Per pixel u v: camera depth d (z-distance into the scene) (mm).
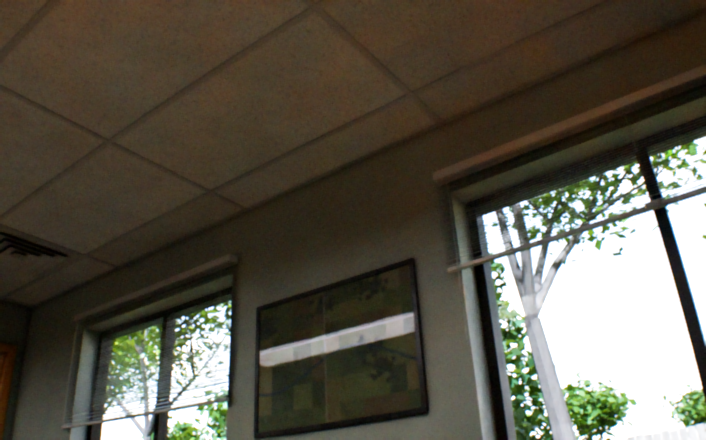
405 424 2189
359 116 2541
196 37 2080
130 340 3402
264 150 2734
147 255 3686
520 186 2408
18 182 2861
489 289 2351
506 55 2238
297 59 2212
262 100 2415
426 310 2319
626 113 2051
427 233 2452
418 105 2485
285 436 2509
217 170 2864
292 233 2948
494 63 2276
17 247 3516
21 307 4421
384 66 2269
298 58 2207
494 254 2175
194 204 3147
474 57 2243
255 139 2654
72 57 2121
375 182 2734
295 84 2337
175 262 3478
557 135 2196
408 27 2091
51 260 3687
